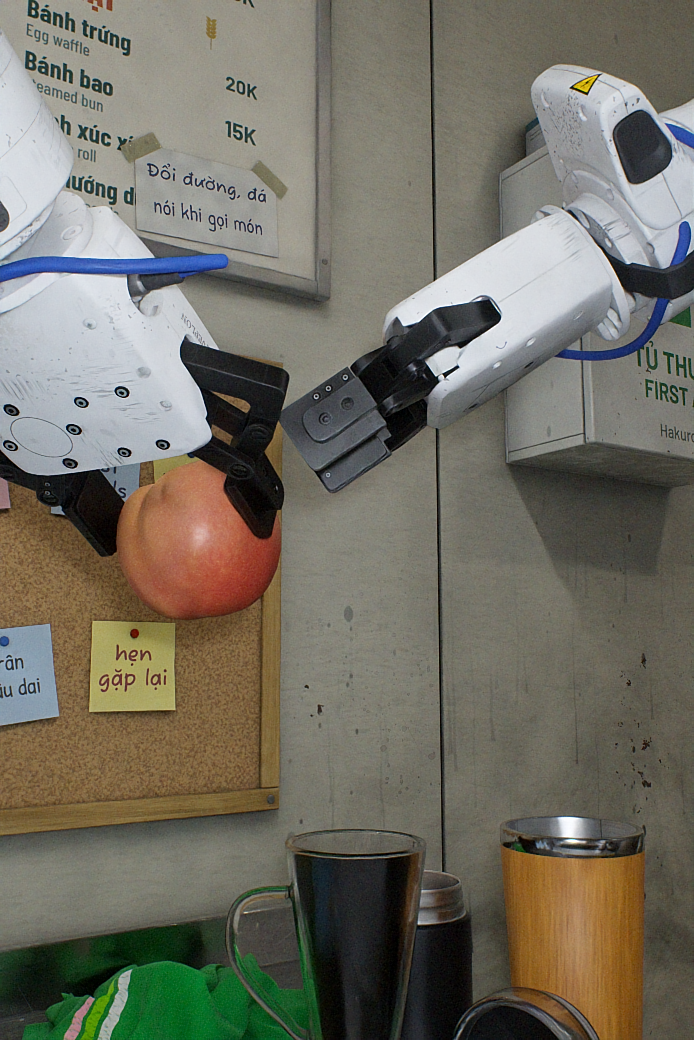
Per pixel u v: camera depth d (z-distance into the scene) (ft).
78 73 2.888
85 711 2.667
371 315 3.434
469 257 3.733
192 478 1.504
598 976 1.829
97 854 2.677
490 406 3.699
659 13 4.613
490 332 1.417
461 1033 1.818
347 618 3.225
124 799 2.692
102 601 2.731
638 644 3.998
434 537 3.471
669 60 4.612
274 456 3.080
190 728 2.830
